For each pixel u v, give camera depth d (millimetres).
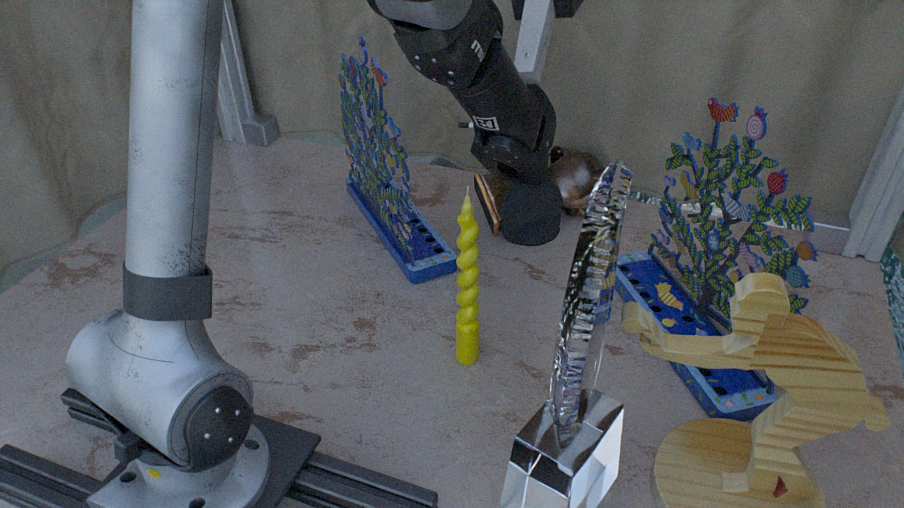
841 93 732
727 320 616
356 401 598
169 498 451
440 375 622
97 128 826
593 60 795
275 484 488
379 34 888
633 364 631
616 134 824
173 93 349
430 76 590
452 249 783
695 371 595
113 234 817
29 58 731
